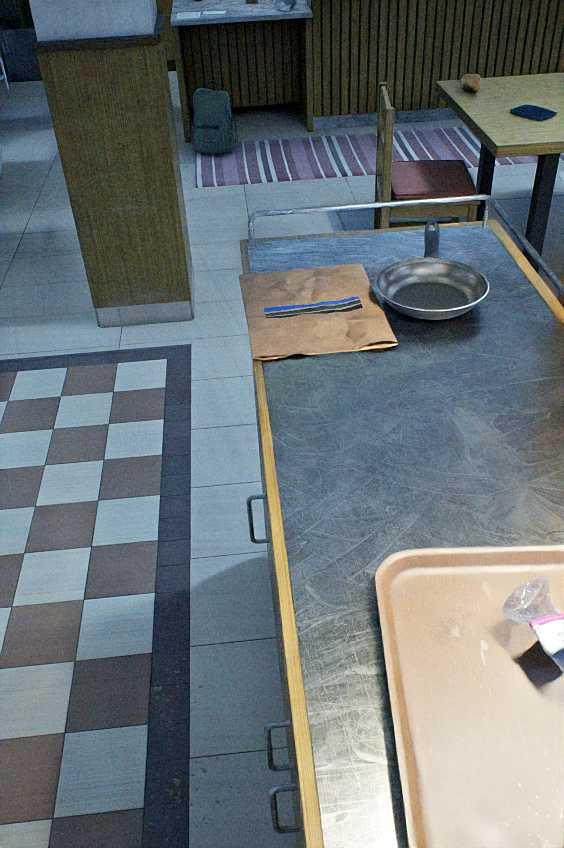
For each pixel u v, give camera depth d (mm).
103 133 2823
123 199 2985
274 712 1861
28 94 6374
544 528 955
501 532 952
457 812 684
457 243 1597
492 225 1663
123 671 1968
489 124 2944
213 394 2910
